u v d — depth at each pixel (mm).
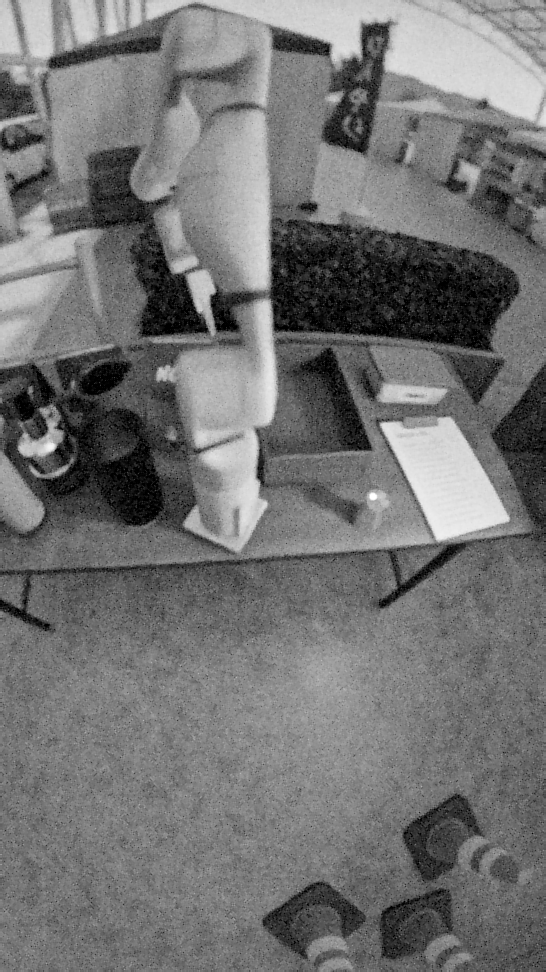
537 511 1572
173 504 666
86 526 632
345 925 742
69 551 607
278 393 808
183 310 1311
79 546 613
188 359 348
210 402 354
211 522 586
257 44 154
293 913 769
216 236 272
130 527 636
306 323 1404
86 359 677
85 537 622
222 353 355
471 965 422
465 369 1572
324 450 739
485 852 671
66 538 618
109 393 555
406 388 787
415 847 888
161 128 286
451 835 836
